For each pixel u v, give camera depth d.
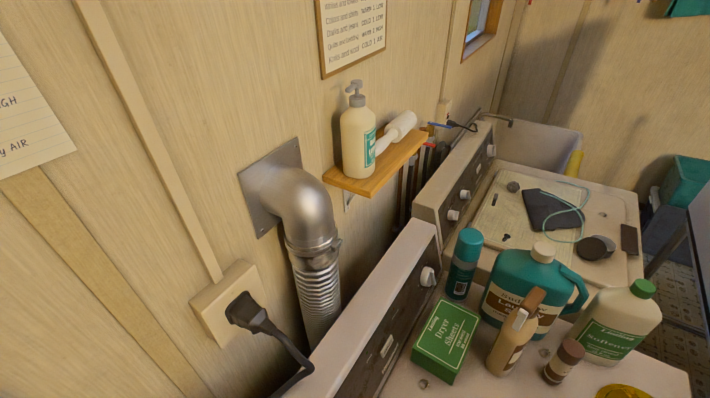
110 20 0.320
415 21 0.890
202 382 0.601
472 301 0.893
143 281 0.440
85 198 0.350
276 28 0.495
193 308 0.517
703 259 1.079
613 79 2.202
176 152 0.421
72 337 0.384
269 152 0.568
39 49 0.284
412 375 0.745
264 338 0.746
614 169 2.492
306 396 0.566
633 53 2.077
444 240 1.047
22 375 0.352
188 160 0.440
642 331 0.647
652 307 0.625
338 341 0.644
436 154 1.393
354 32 0.656
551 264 0.688
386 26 0.755
